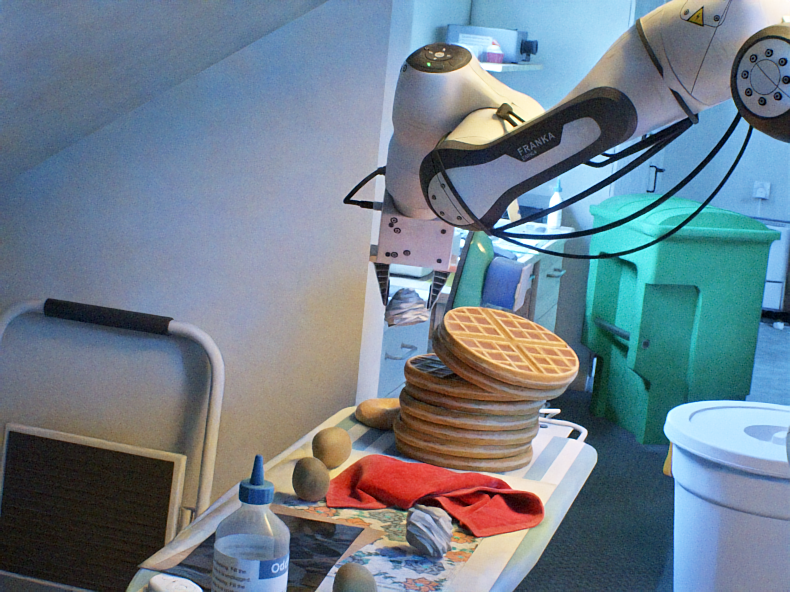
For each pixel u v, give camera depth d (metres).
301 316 2.380
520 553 1.604
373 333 2.421
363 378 2.401
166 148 2.401
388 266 1.840
